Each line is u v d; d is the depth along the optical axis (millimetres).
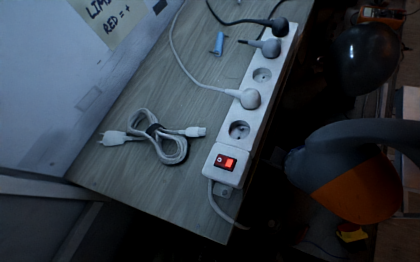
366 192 236
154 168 346
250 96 303
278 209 585
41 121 302
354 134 237
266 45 341
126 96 413
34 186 311
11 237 315
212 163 291
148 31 438
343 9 874
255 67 352
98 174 351
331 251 533
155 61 443
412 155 203
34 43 270
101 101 382
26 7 253
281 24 357
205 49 443
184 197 322
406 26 1845
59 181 359
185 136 364
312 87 736
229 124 313
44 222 355
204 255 514
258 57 360
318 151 272
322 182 270
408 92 668
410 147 197
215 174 284
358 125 244
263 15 467
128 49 405
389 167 253
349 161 248
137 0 392
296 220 570
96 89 367
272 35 377
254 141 300
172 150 356
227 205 311
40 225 350
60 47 298
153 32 451
